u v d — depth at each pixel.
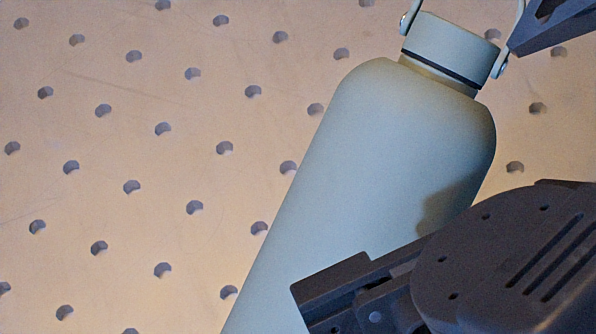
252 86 0.961
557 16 0.565
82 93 0.972
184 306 0.871
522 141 0.908
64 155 0.945
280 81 0.958
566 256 0.340
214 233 0.897
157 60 0.980
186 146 0.937
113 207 0.917
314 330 0.474
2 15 1.021
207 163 0.928
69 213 0.919
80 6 1.016
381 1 0.986
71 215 0.918
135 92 0.967
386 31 0.971
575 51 0.942
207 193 0.915
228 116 0.947
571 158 0.896
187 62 0.976
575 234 0.341
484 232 0.378
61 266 0.897
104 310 0.876
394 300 0.456
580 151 0.898
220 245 0.892
